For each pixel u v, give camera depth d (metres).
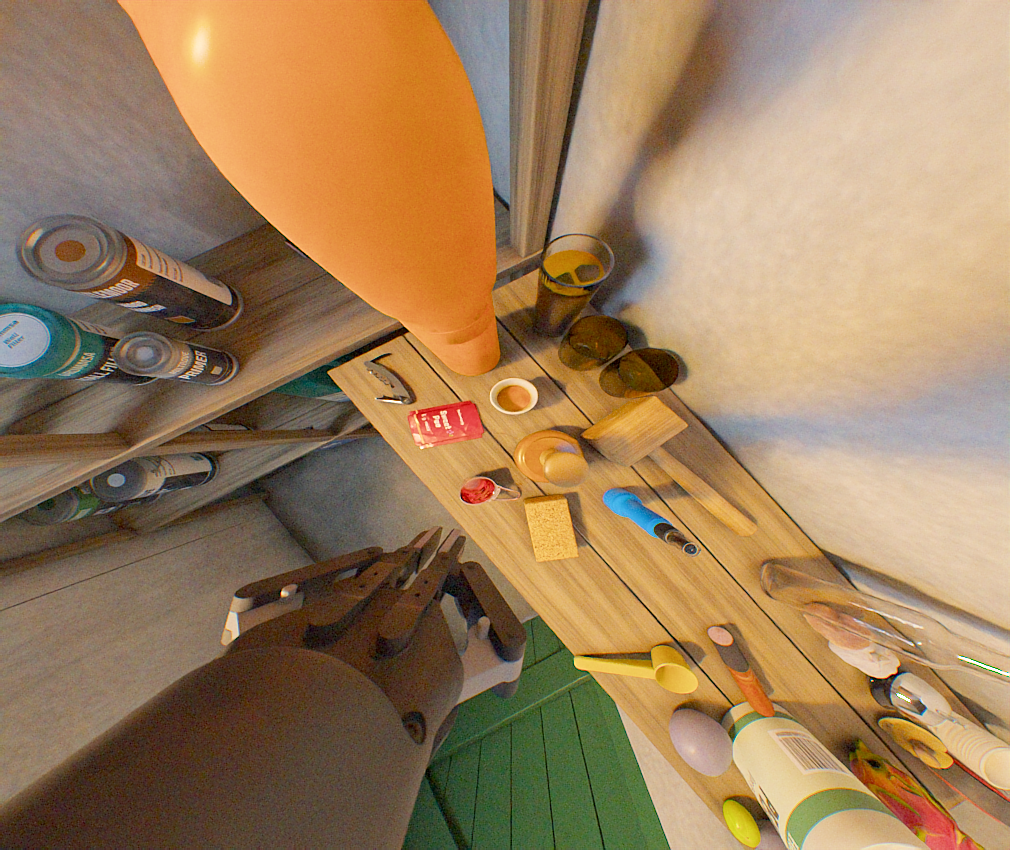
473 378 0.372
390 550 1.164
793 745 0.299
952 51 0.096
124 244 0.253
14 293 0.324
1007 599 0.220
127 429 0.354
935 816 0.288
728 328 0.246
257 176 0.071
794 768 0.281
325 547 1.163
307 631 0.083
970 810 0.345
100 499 0.605
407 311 0.158
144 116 0.251
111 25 0.206
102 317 0.362
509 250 0.371
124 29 0.210
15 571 0.570
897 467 0.215
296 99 0.057
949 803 0.347
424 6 0.057
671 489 0.365
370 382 0.370
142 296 0.278
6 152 0.235
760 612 0.358
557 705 0.757
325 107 0.059
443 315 0.172
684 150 0.178
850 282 0.160
